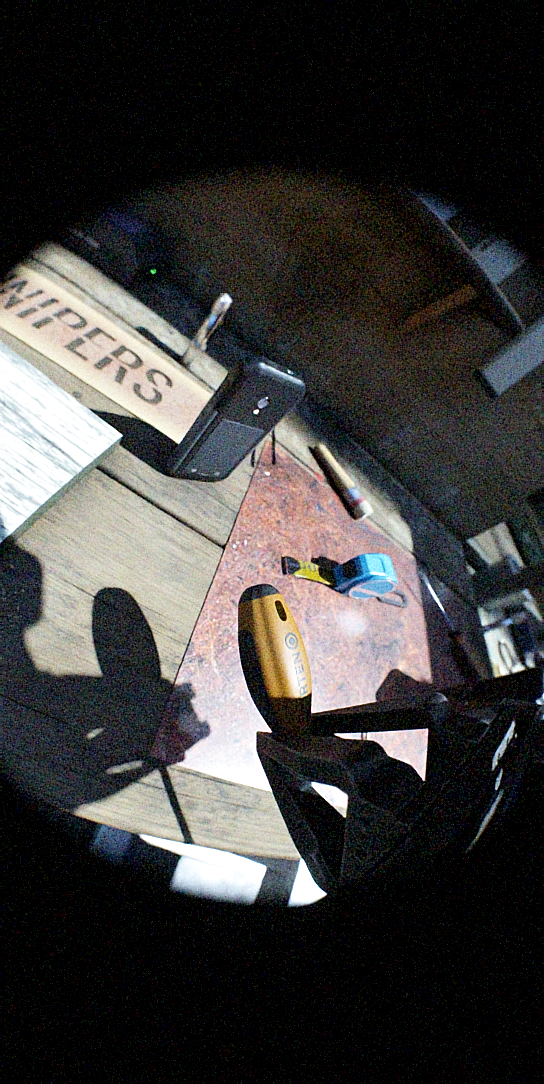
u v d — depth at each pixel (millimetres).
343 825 105
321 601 332
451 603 547
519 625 851
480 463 604
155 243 390
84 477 231
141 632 206
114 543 223
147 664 199
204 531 281
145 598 219
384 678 337
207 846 165
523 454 572
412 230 362
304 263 431
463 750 114
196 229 415
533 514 73
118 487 246
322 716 158
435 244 319
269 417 253
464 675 457
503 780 118
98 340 305
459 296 353
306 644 291
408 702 139
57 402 222
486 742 111
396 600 430
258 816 192
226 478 314
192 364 394
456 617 534
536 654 804
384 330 477
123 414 284
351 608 359
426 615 466
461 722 126
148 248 378
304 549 356
